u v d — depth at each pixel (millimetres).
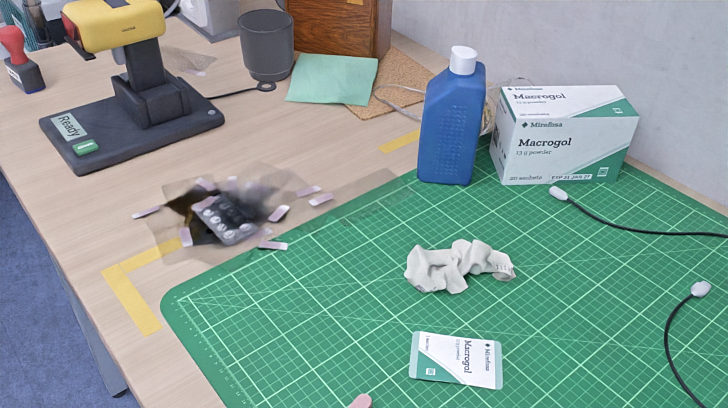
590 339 599
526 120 720
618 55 814
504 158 767
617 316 623
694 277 668
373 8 947
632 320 619
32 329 1641
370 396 543
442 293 638
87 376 1536
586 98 757
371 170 802
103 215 719
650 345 596
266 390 545
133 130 820
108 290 632
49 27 1516
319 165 807
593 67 851
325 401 538
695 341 602
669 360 580
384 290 639
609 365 577
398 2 1114
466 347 580
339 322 605
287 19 959
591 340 598
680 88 766
